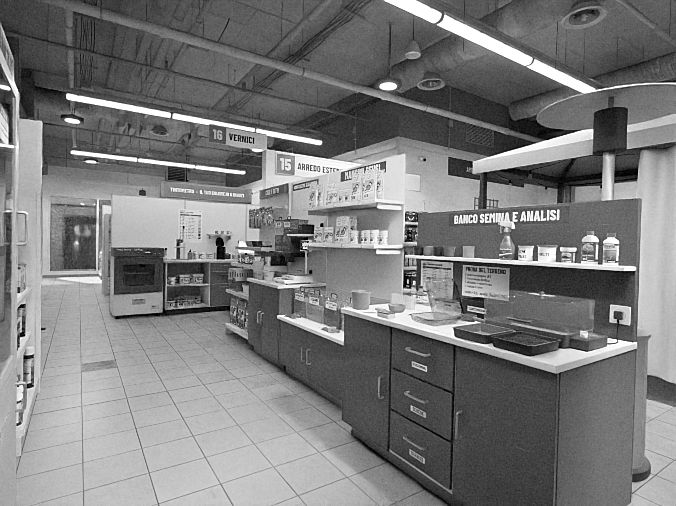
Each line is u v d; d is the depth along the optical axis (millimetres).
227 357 4311
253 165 12900
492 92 8008
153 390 3326
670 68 5612
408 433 2088
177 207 7236
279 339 3838
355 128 8048
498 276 2380
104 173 13117
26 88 7305
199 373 3775
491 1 5025
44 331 5311
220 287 7052
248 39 6107
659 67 5699
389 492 2029
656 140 3200
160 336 5178
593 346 1641
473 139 8154
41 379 3525
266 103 8929
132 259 6260
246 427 2703
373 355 2341
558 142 4075
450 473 1857
